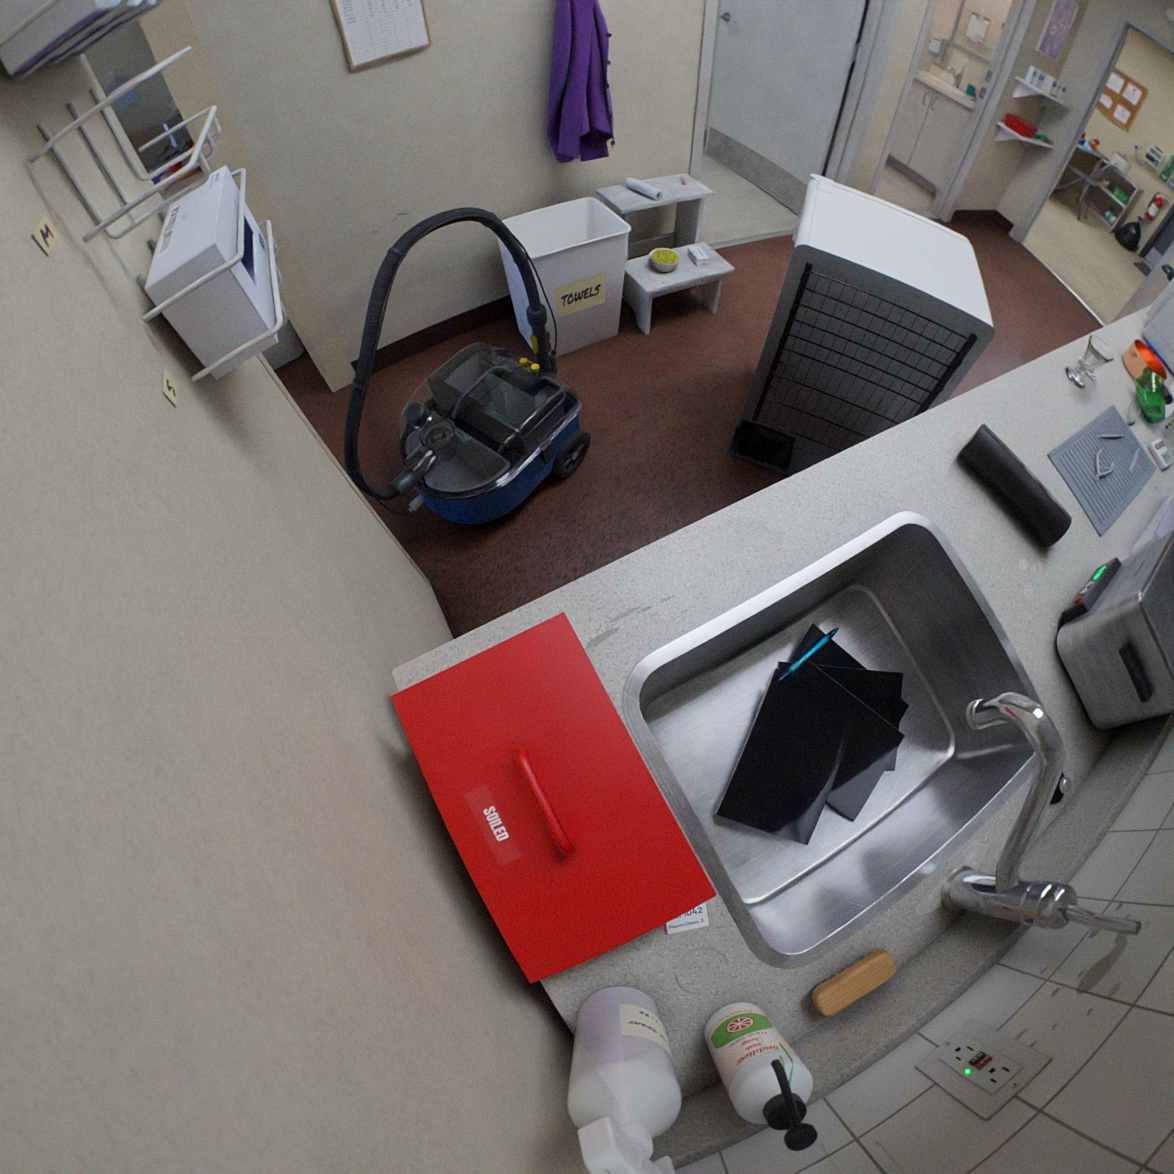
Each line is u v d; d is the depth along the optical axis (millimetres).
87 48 135
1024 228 2285
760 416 1460
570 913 386
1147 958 169
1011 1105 154
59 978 71
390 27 777
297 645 406
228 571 332
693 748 694
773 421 1455
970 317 845
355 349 1756
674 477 1671
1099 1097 102
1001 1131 137
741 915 451
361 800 380
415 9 754
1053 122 1522
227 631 298
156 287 275
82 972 81
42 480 154
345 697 461
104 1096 55
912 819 573
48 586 145
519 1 838
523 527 1622
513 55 1003
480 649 563
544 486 1672
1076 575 567
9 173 108
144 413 268
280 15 609
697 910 456
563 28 894
